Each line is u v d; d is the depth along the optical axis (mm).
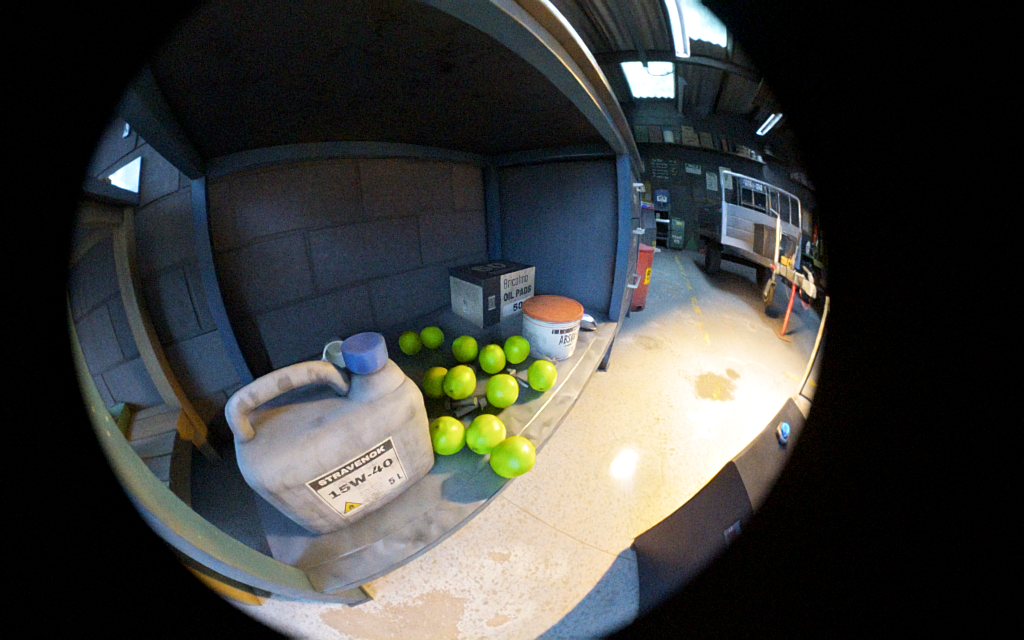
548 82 293
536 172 867
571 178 764
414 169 796
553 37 160
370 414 224
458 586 189
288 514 142
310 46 147
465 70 277
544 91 330
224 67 97
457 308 906
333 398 243
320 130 435
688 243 3254
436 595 167
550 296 670
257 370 551
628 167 544
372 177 702
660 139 2876
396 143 655
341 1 88
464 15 116
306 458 163
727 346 610
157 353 265
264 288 546
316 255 639
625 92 2852
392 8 119
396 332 803
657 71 1635
